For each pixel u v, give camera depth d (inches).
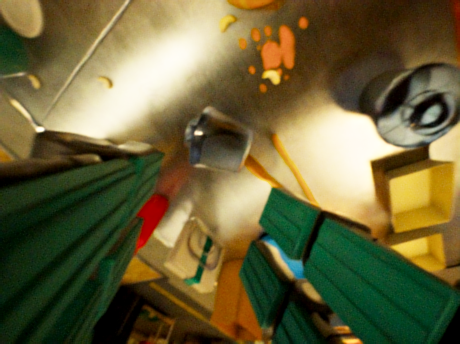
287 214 2.58
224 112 12.66
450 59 9.02
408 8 8.29
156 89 12.51
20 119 61.50
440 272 18.20
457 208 13.75
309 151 13.22
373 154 12.57
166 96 12.68
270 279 2.45
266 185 15.47
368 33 9.13
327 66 10.25
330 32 9.39
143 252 97.15
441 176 11.76
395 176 11.85
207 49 10.75
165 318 142.86
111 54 11.69
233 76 11.34
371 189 14.09
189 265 16.38
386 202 14.52
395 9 8.41
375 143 12.13
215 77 11.53
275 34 9.84
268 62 10.61
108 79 12.51
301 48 9.99
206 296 115.46
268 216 3.02
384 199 14.39
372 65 9.85
